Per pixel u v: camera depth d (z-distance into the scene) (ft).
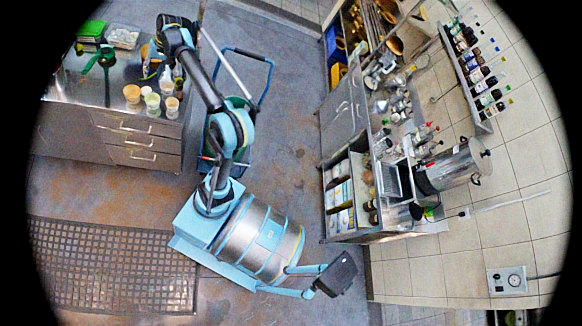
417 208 4.841
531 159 3.922
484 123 4.476
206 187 3.384
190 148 6.472
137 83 3.574
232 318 5.658
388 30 7.457
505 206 4.299
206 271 5.735
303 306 6.524
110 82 3.379
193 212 4.144
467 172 4.217
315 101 9.138
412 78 6.810
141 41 3.804
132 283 4.945
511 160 4.274
